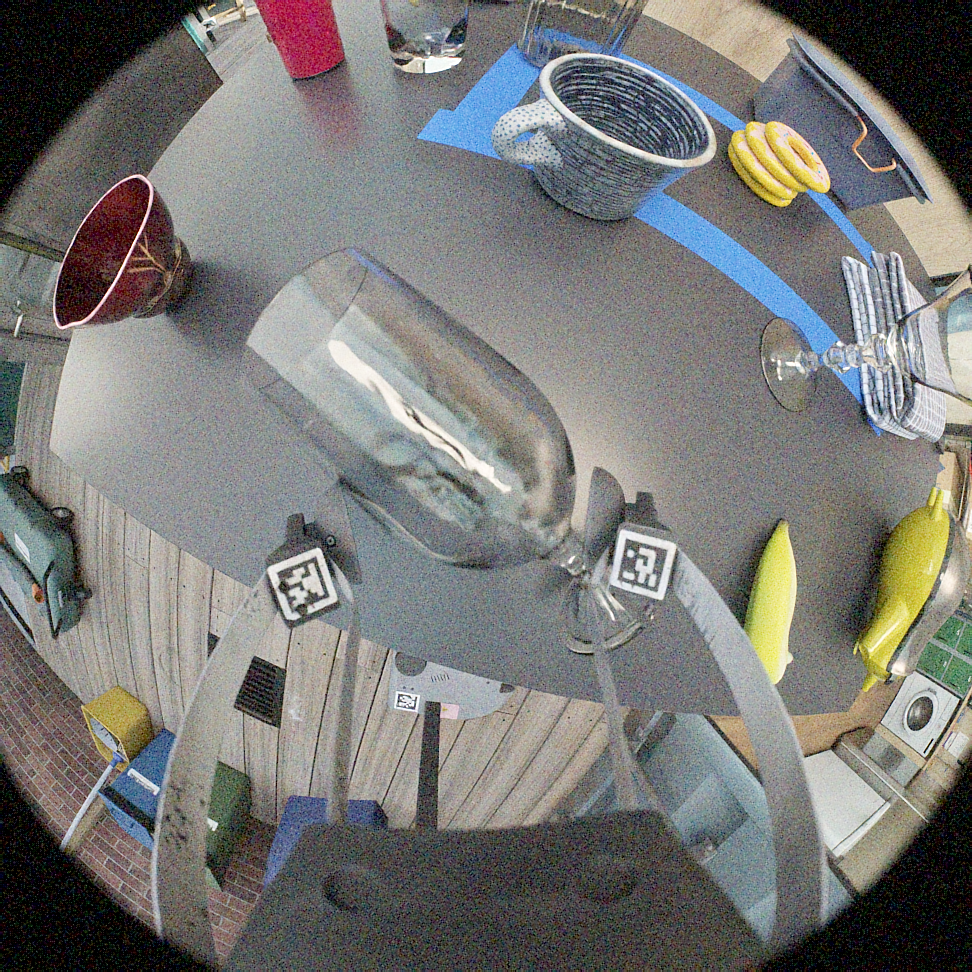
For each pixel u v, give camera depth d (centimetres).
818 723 127.4
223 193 16.9
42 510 73.5
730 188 19.3
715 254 20.1
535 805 113.0
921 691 116.5
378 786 106.6
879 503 24.4
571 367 20.6
